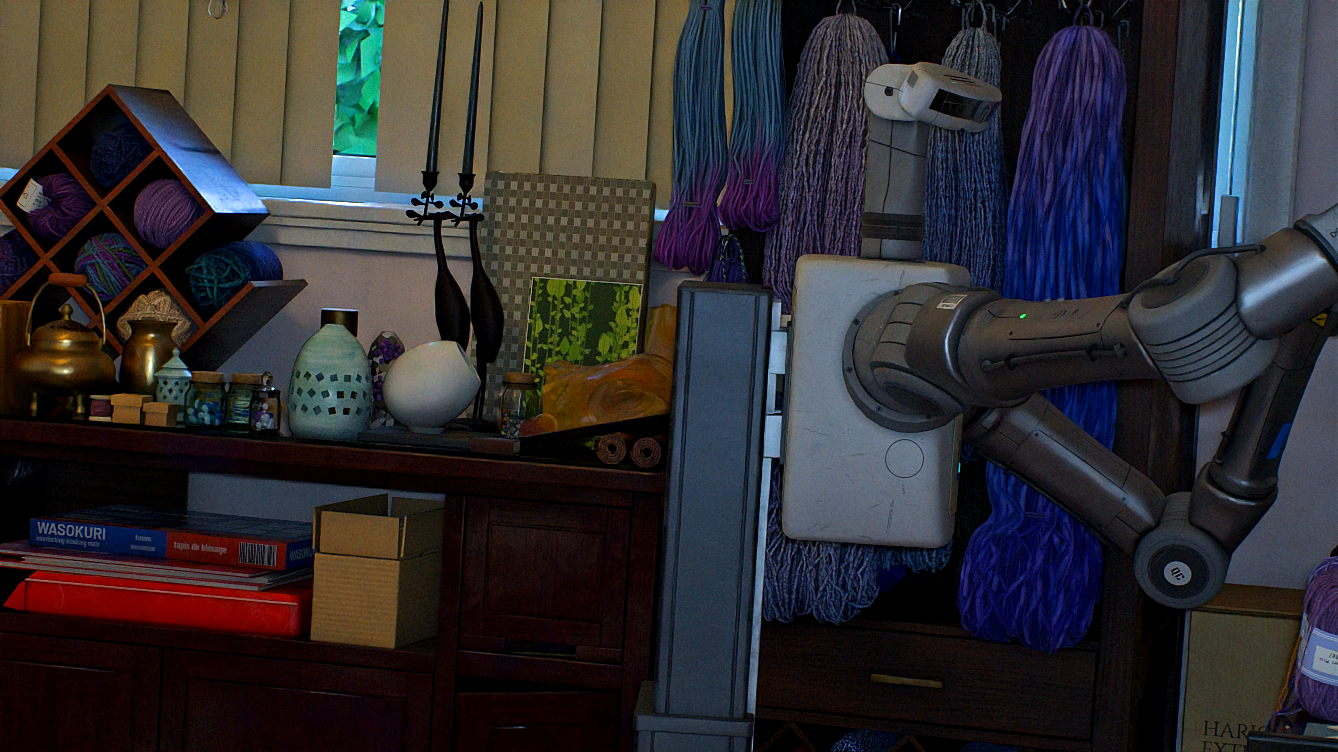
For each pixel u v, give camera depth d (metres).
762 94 3.894
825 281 3.269
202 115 4.751
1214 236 4.483
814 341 3.272
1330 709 2.633
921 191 3.401
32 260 4.439
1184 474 4.185
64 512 4.628
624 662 4.022
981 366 3.039
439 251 4.284
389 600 4.095
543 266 4.422
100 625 4.178
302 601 4.148
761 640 3.959
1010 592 3.804
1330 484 4.263
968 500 3.965
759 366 3.330
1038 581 3.791
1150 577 3.659
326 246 4.550
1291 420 3.571
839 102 3.907
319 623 4.123
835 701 3.937
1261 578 4.288
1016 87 4.256
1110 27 4.220
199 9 4.745
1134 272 3.815
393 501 4.346
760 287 3.453
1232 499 3.600
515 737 3.971
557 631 4.041
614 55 4.608
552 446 4.268
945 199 3.881
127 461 4.160
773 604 3.876
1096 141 3.816
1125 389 3.823
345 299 4.558
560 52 4.626
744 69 3.895
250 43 4.730
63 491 4.627
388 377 4.136
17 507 4.544
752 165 3.898
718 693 3.349
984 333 3.050
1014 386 3.040
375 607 4.101
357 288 4.553
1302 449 4.269
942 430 3.286
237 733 4.143
